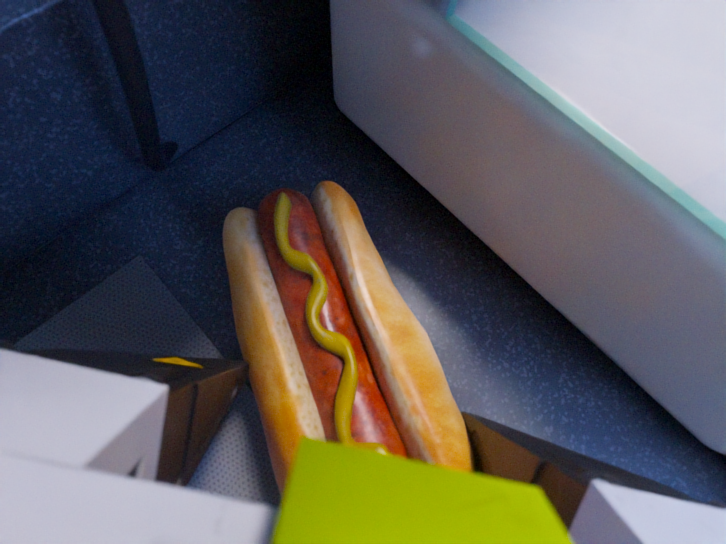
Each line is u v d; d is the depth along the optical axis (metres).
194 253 0.172
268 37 0.172
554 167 0.110
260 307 0.121
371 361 0.125
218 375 0.091
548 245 0.135
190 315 0.163
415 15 0.113
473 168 0.138
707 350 0.112
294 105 0.200
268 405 0.116
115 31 0.088
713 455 0.155
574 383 0.161
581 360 0.165
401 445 0.113
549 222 0.127
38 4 0.110
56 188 0.153
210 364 0.103
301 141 0.194
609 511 0.061
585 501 0.066
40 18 0.111
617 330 0.137
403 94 0.140
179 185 0.183
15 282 0.164
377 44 0.133
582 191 0.109
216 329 0.162
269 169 0.188
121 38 0.090
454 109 0.125
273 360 0.115
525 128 0.109
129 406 0.055
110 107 0.145
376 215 0.182
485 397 0.158
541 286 0.154
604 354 0.166
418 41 0.118
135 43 0.094
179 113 0.168
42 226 0.161
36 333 0.157
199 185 0.183
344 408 0.107
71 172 0.153
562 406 0.158
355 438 0.108
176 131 0.174
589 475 0.074
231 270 0.133
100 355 0.081
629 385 0.162
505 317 0.169
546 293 0.155
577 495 0.068
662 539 0.056
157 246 0.172
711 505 0.076
